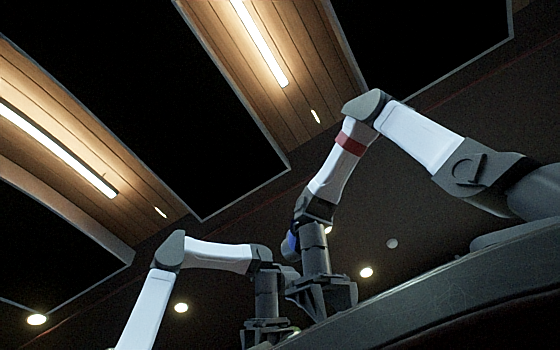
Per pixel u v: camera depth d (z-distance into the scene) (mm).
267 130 2427
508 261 243
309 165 2815
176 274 702
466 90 2627
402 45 2104
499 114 2769
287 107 2509
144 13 1862
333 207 696
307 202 690
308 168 2829
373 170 2915
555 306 222
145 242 3040
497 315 227
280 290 831
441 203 3193
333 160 675
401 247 3443
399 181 3007
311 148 2732
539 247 242
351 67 2246
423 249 3489
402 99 2288
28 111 2339
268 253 862
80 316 3410
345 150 656
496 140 2893
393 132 527
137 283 3286
